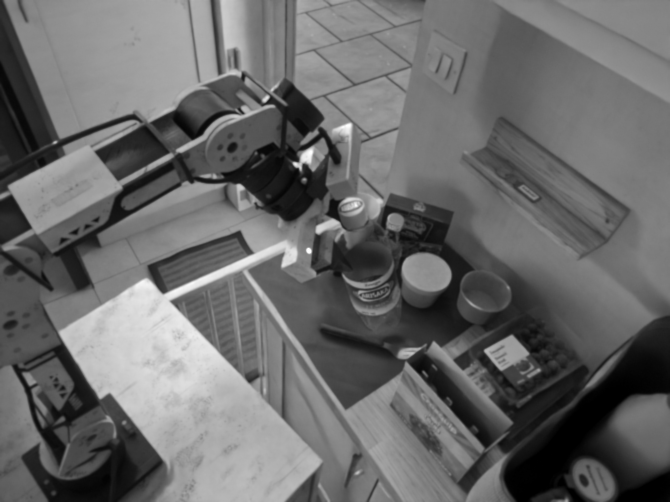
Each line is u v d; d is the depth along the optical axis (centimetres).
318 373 89.8
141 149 45.7
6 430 77.1
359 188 253.0
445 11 89.4
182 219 232.1
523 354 82.4
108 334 88.5
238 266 116.4
